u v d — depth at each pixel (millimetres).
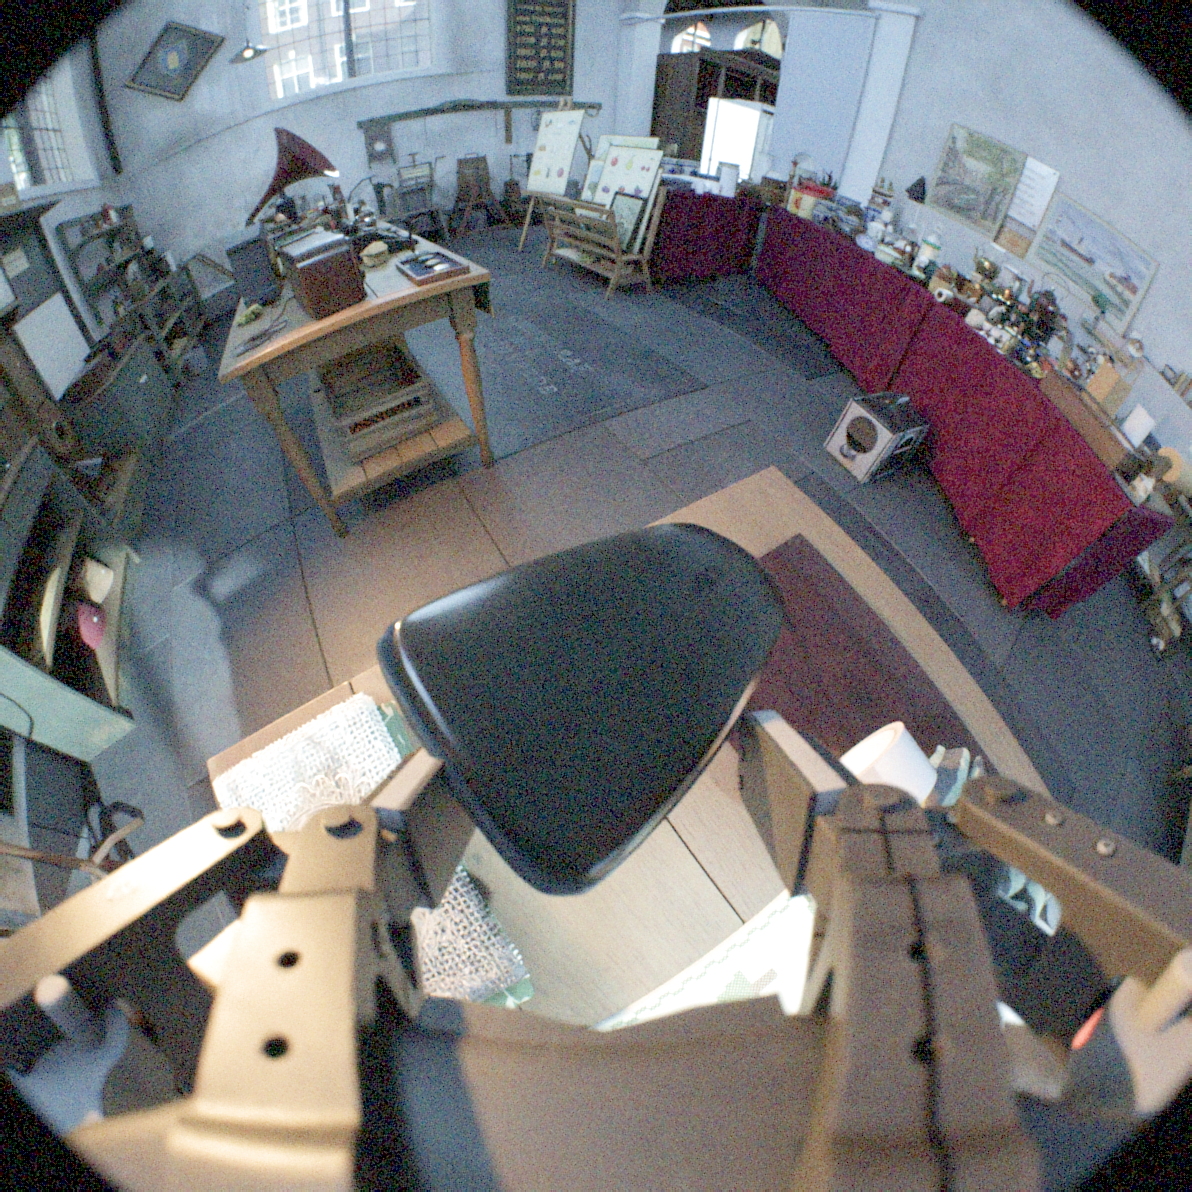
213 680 1077
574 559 103
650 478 1579
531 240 3496
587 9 1881
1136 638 1304
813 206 1947
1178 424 939
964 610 1338
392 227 1355
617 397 1857
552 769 73
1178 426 944
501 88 2601
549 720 77
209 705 1032
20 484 551
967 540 1539
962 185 1467
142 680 1035
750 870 290
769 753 72
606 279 2781
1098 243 881
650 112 3315
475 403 1312
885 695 365
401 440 1377
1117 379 746
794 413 1895
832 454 1729
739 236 2617
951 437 1493
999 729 345
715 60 2374
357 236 982
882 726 349
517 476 1559
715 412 1839
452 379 1924
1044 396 948
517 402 1814
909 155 1645
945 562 1458
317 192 2676
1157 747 945
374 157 2660
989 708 359
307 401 1871
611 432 1728
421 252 1031
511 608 91
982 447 1315
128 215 1328
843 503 1580
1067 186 806
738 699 89
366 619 1229
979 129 1030
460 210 3779
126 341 1394
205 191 1853
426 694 78
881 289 1661
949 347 1352
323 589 1277
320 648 1173
